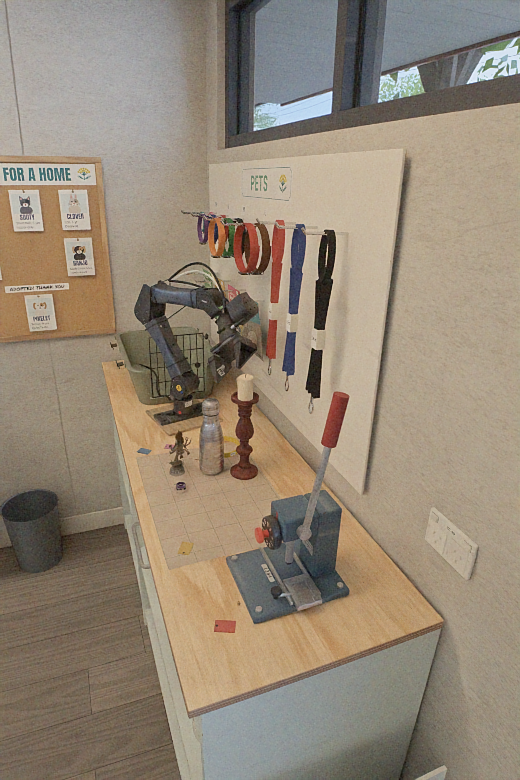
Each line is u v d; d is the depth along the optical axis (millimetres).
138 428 1537
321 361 1100
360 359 1032
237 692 743
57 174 1780
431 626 867
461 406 795
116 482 2374
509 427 707
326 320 1151
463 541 815
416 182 828
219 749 782
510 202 656
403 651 869
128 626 1889
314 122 1182
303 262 1140
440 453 858
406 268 883
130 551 2280
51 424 2146
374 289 952
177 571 978
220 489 1240
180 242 2052
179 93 1835
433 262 815
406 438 947
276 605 884
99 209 1872
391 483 1013
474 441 777
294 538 884
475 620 819
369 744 964
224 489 1240
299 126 1257
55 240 1863
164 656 1338
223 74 1731
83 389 2139
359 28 1015
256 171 1439
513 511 717
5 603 1968
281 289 1375
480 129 685
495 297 702
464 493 812
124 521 2405
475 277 733
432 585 921
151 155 1883
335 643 829
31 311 1916
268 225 1406
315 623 867
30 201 1771
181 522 1118
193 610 888
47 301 1925
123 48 1712
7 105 1652
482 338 735
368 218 941
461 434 803
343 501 1223
